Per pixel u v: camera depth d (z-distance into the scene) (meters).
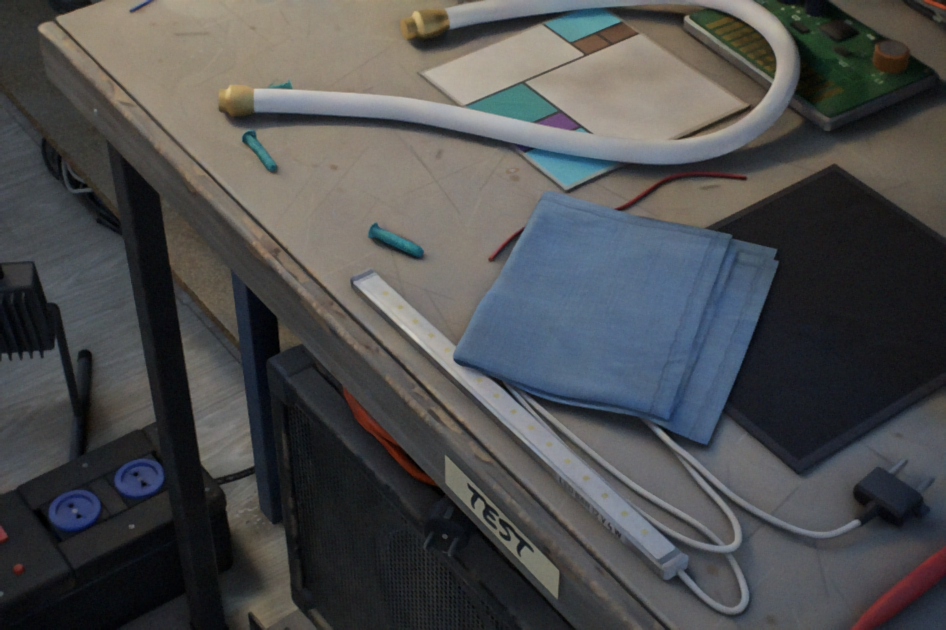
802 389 1.003
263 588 1.895
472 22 1.298
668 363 1.013
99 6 1.329
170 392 1.576
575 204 1.130
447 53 1.281
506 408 0.979
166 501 1.815
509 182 1.160
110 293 2.275
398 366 1.021
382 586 1.426
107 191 2.121
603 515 0.921
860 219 1.126
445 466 0.990
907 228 1.119
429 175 1.165
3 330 1.941
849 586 0.894
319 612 1.599
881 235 1.113
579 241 1.104
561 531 0.922
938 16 1.305
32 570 1.741
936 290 1.072
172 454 1.629
